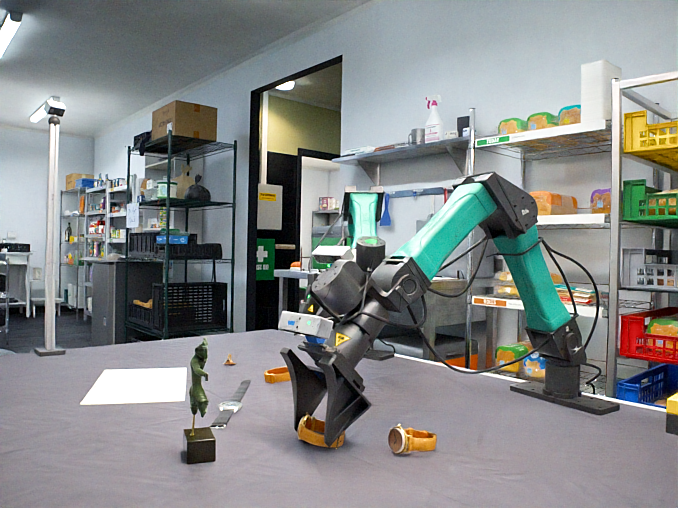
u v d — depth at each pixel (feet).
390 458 2.276
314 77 16.901
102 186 21.261
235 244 15.688
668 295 6.822
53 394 3.089
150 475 2.038
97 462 2.139
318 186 36.267
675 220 5.325
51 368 3.735
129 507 1.774
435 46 10.091
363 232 3.828
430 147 9.376
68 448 2.273
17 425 2.531
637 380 6.018
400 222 10.737
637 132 5.596
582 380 7.882
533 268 3.003
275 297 18.626
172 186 14.087
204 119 13.886
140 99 19.692
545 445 2.443
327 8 11.937
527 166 8.623
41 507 1.740
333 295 2.470
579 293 6.883
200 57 15.207
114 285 15.662
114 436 2.445
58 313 24.358
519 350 7.653
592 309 6.234
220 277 16.358
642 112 5.556
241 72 15.578
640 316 5.987
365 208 3.987
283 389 3.370
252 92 15.210
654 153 5.558
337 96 18.991
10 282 24.259
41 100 19.829
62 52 14.782
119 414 2.770
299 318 2.367
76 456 2.190
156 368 3.850
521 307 6.946
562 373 3.132
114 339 15.691
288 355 2.489
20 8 11.901
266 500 1.864
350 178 11.891
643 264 5.521
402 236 10.692
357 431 2.613
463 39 9.598
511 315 8.816
